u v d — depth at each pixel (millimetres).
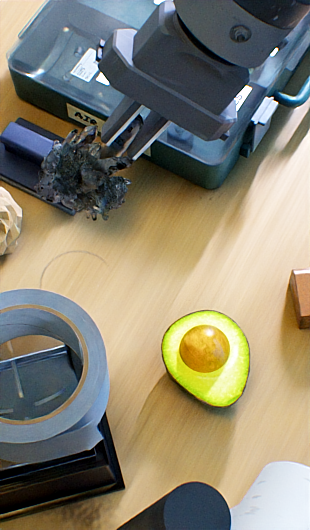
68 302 749
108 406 924
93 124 1024
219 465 900
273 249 990
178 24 825
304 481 548
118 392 929
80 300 969
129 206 1012
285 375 935
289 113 1057
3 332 770
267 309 963
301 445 906
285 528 532
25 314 756
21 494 861
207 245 992
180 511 516
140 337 952
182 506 518
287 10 783
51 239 997
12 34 1104
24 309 749
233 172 1027
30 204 1014
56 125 1053
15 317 758
